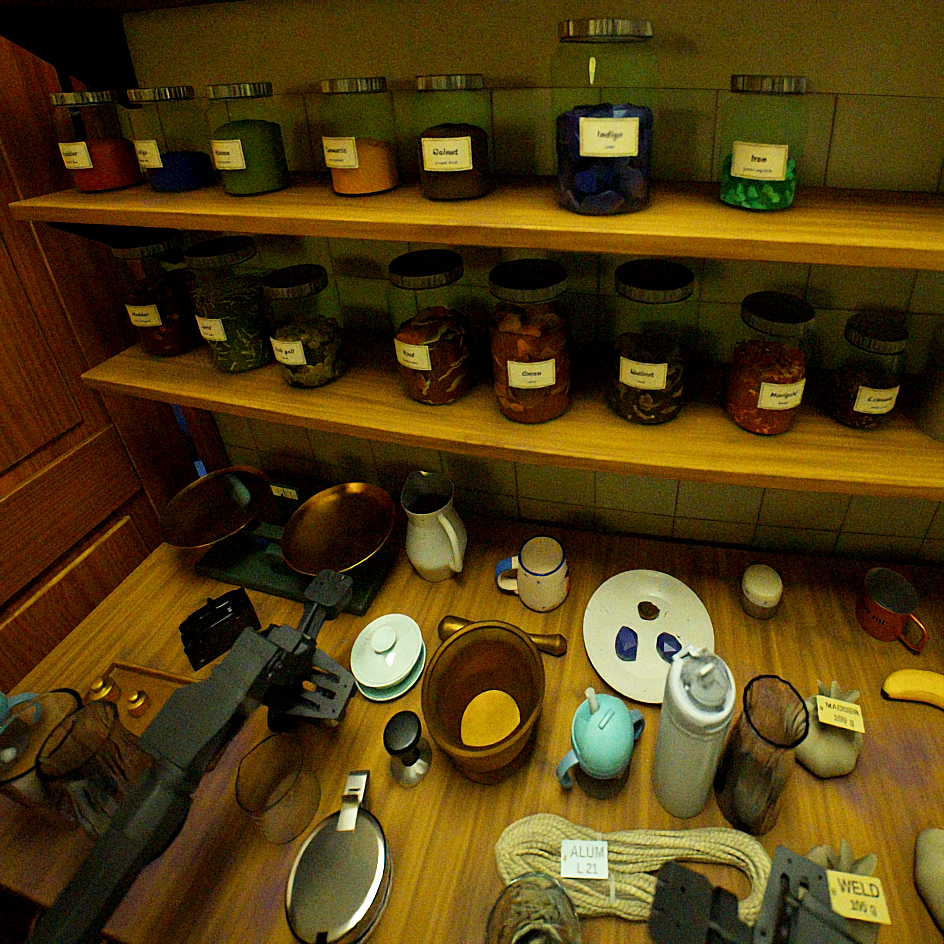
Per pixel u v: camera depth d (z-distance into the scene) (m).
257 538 0.835
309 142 0.735
